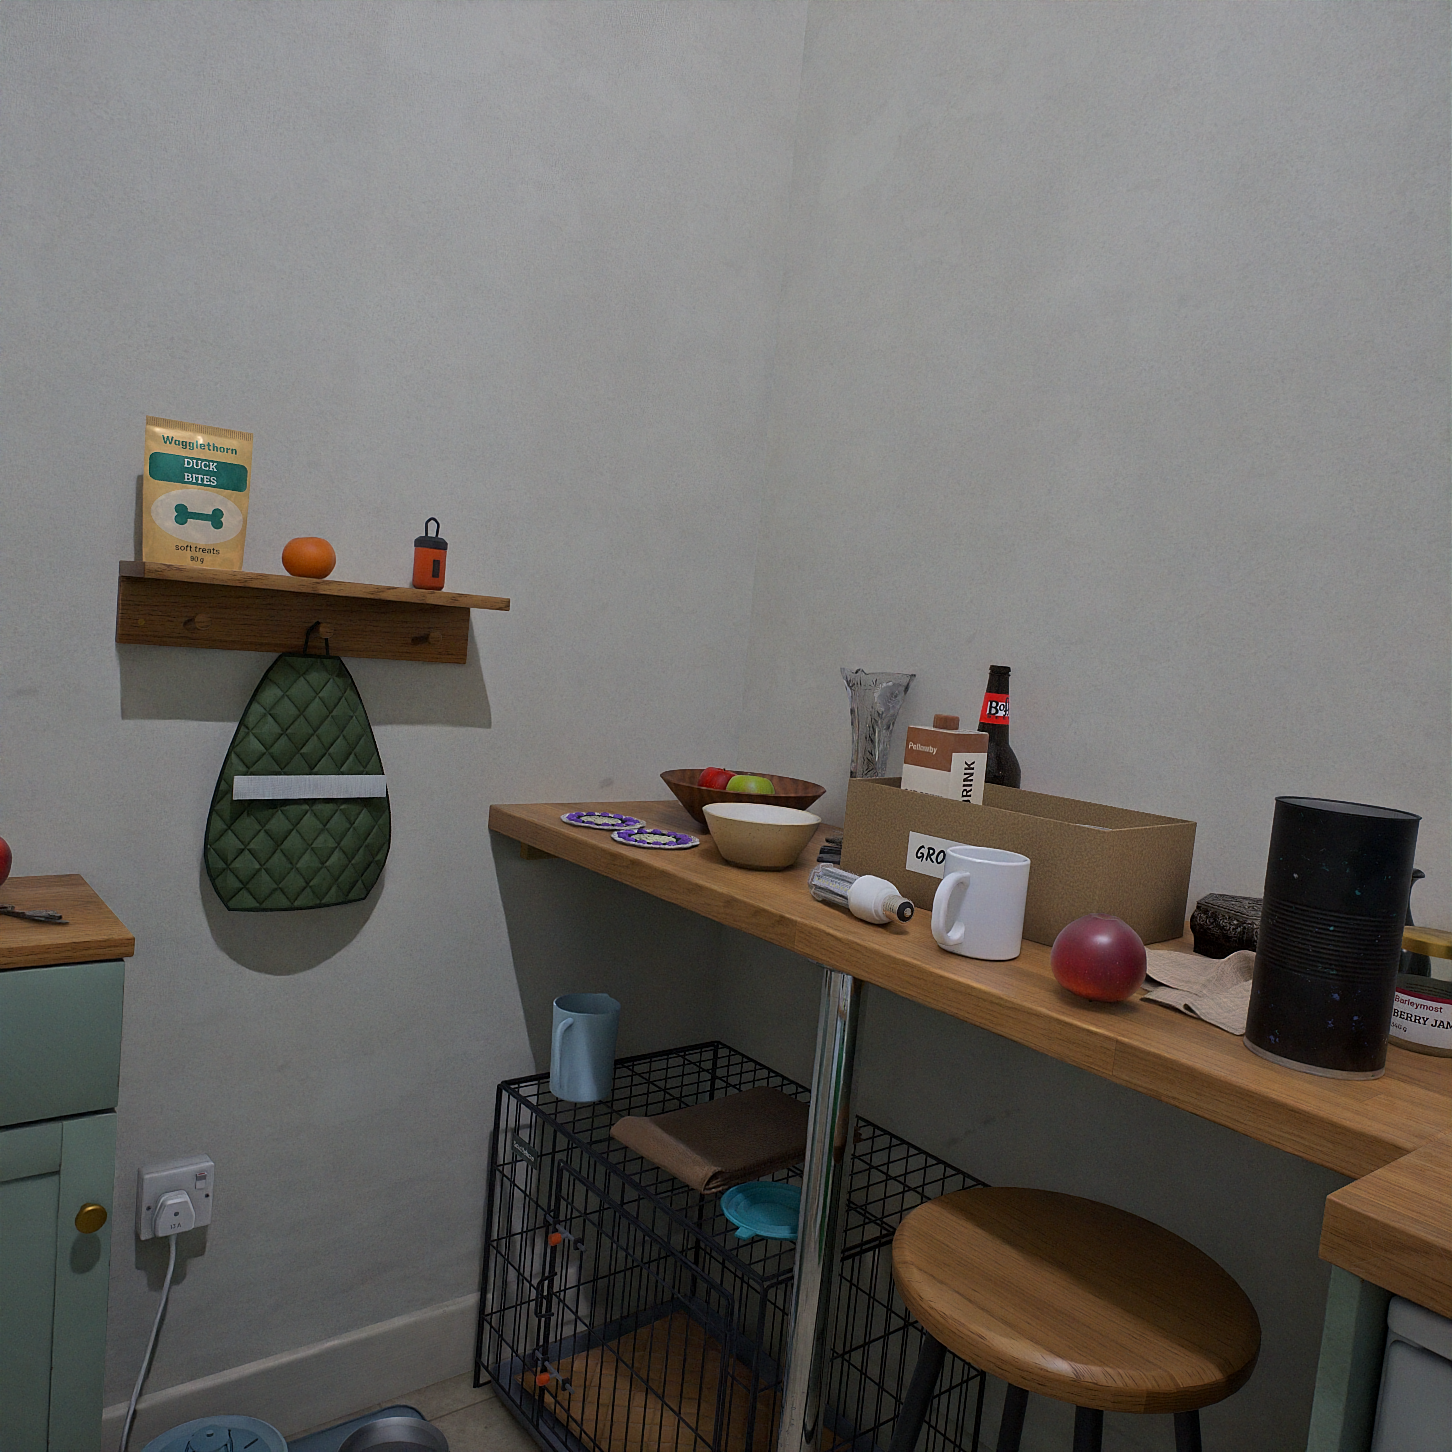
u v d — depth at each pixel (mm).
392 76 1540
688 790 1653
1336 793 1258
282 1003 1600
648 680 1915
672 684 1947
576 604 1813
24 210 1306
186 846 1497
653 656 1916
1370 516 1237
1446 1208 667
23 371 1324
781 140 1950
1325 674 1270
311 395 1525
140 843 1462
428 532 1648
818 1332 1237
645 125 1786
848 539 1848
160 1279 1543
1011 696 1596
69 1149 1163
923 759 1405
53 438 1351
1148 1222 1148
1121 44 1483
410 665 1656
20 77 1289
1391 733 1216
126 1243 1510
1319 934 872
